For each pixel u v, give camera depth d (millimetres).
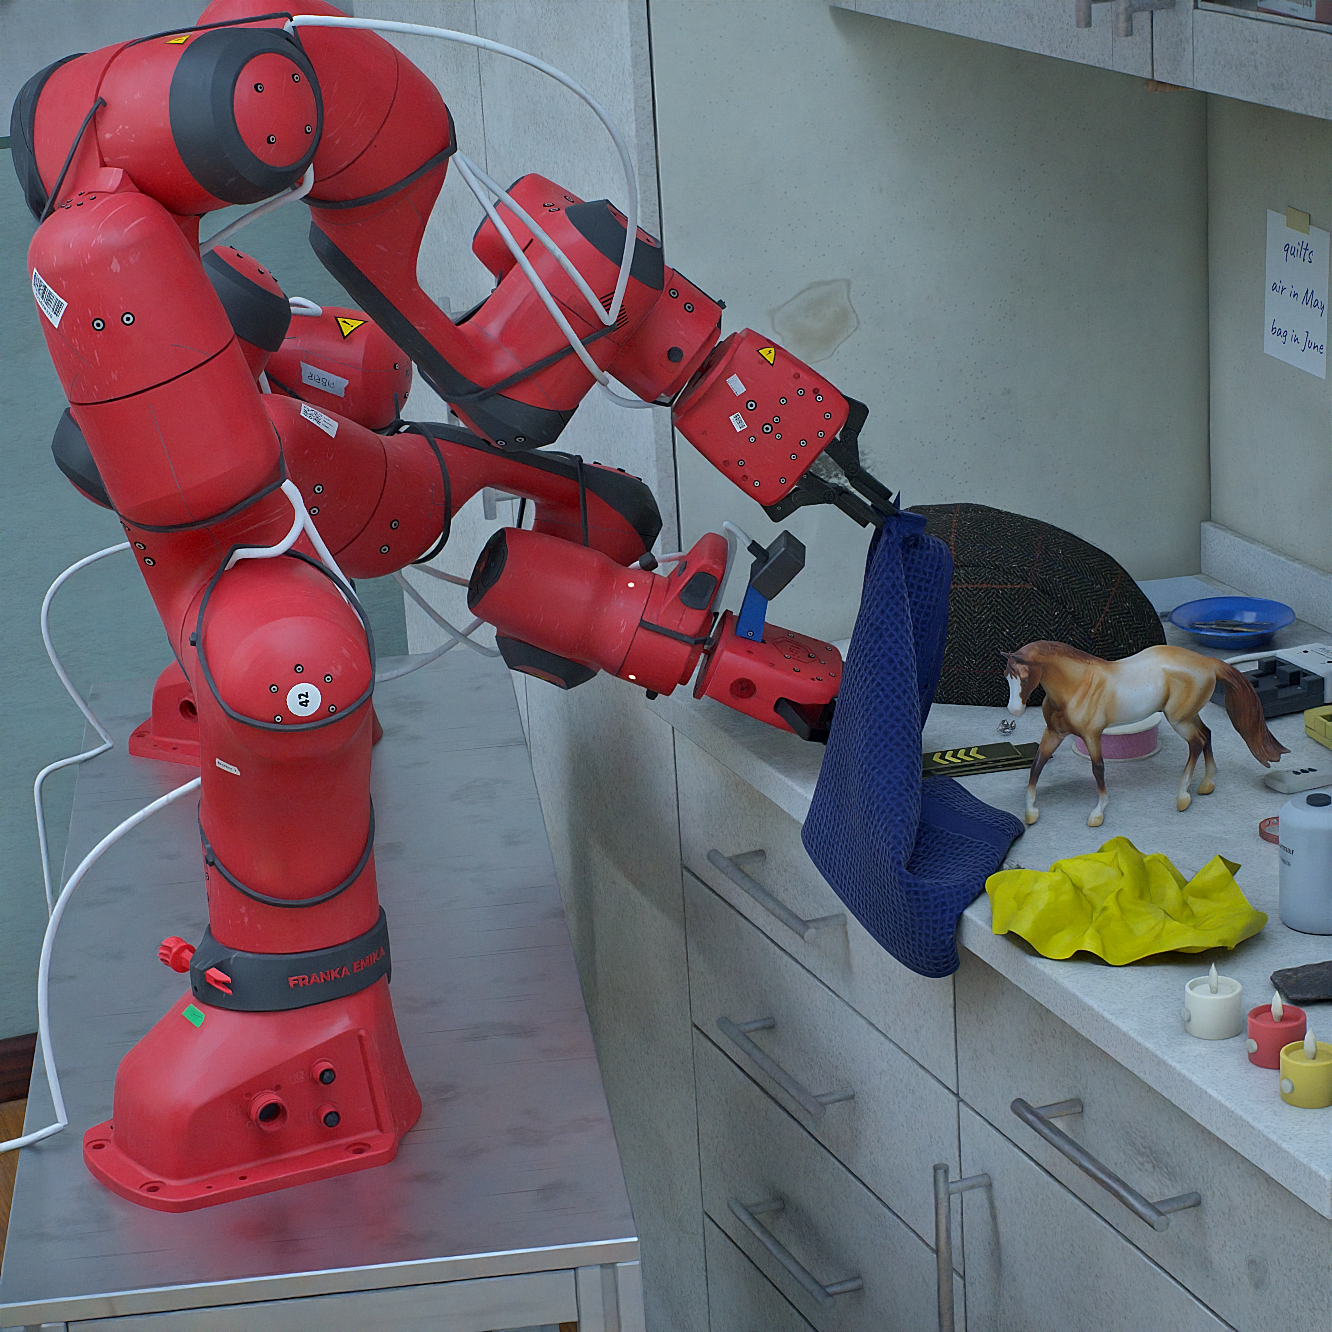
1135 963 2335
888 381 3011
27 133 2111
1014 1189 2503
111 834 2231
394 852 2729
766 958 2900
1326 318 2930
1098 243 3053
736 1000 2986
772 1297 3028
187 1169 2168
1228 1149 2183
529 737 3420
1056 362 3070
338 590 2176
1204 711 2818
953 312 3017
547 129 3062
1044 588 2827
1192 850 2526
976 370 3041
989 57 2964
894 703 2498
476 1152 2207
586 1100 2272
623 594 2662
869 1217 2780
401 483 2583
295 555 2138
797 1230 2941
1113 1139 2336
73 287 2033
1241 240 3040
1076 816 2607
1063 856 2530
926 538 2560
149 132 2043
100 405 2060
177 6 3996
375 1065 2202
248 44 2034
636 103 2854
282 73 2041
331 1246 2095
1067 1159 2410
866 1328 2828
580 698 3246
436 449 2626
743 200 2912
